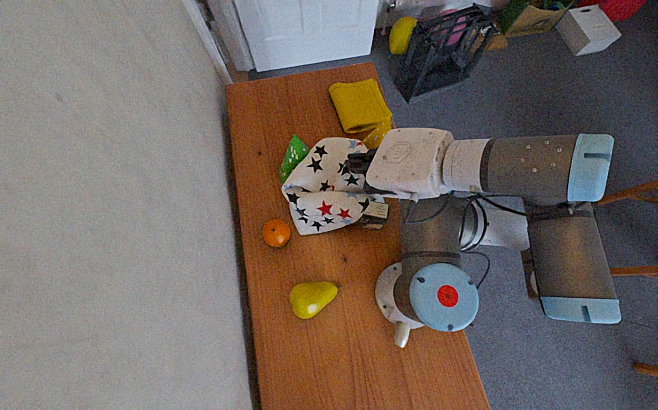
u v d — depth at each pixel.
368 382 0.496
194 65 0.563
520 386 1.229
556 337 1.297
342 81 0.711
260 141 0.650
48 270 0.181
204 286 0.404
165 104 0.398
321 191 0.546
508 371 1.247
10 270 0.159
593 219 0.288
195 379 0.329
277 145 0.647
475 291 0.352
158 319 0.283
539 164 0.247
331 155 0.537
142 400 0.239
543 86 1.772
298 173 0.514
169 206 0.351
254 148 0.643
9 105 0.178
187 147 0.445
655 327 1.319
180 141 0.423
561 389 1.229
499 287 1.365
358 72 0.721
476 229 0.408
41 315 0.171
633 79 1.805
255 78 1.748
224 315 0.455
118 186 0.265
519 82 1.779
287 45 1.617
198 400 0.326
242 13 1.386
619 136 1.662
